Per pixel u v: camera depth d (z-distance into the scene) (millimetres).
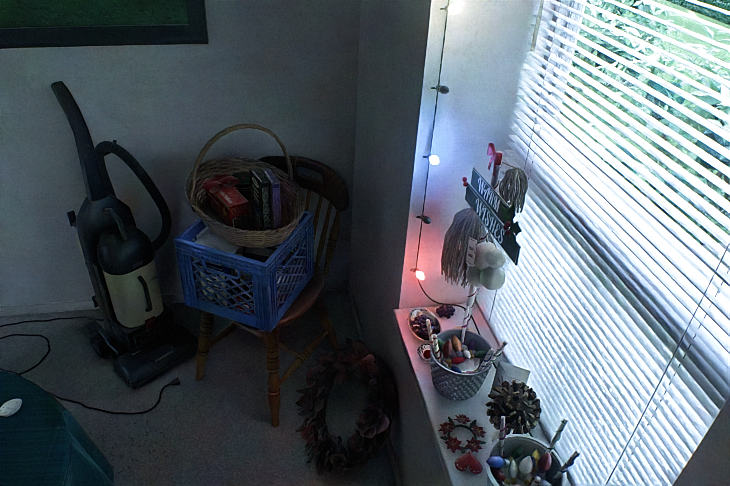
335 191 1977
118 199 2056
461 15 1252
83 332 2412
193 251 1755
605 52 1022
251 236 1651
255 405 2137
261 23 1982
